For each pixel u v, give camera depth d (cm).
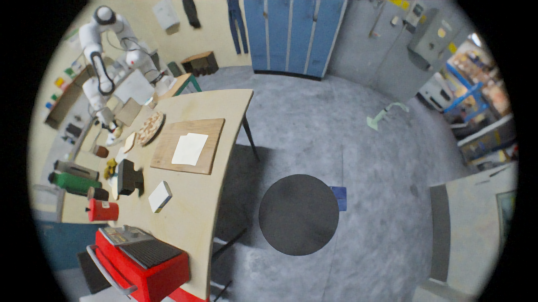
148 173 30.1
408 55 69.7
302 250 32.7
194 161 29.5
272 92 144.8
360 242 80.6
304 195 39.2
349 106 137.6
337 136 119.2
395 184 97.8
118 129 36.9
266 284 71.5
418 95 190.6
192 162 29.3
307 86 150.7
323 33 83.0
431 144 119.7
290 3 57.1
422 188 92.3
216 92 42.3
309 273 74.2
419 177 98.3
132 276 7.4
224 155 31.7
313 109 133.0
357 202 94.3
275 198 39.1
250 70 170.8
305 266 76.9
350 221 88.6
